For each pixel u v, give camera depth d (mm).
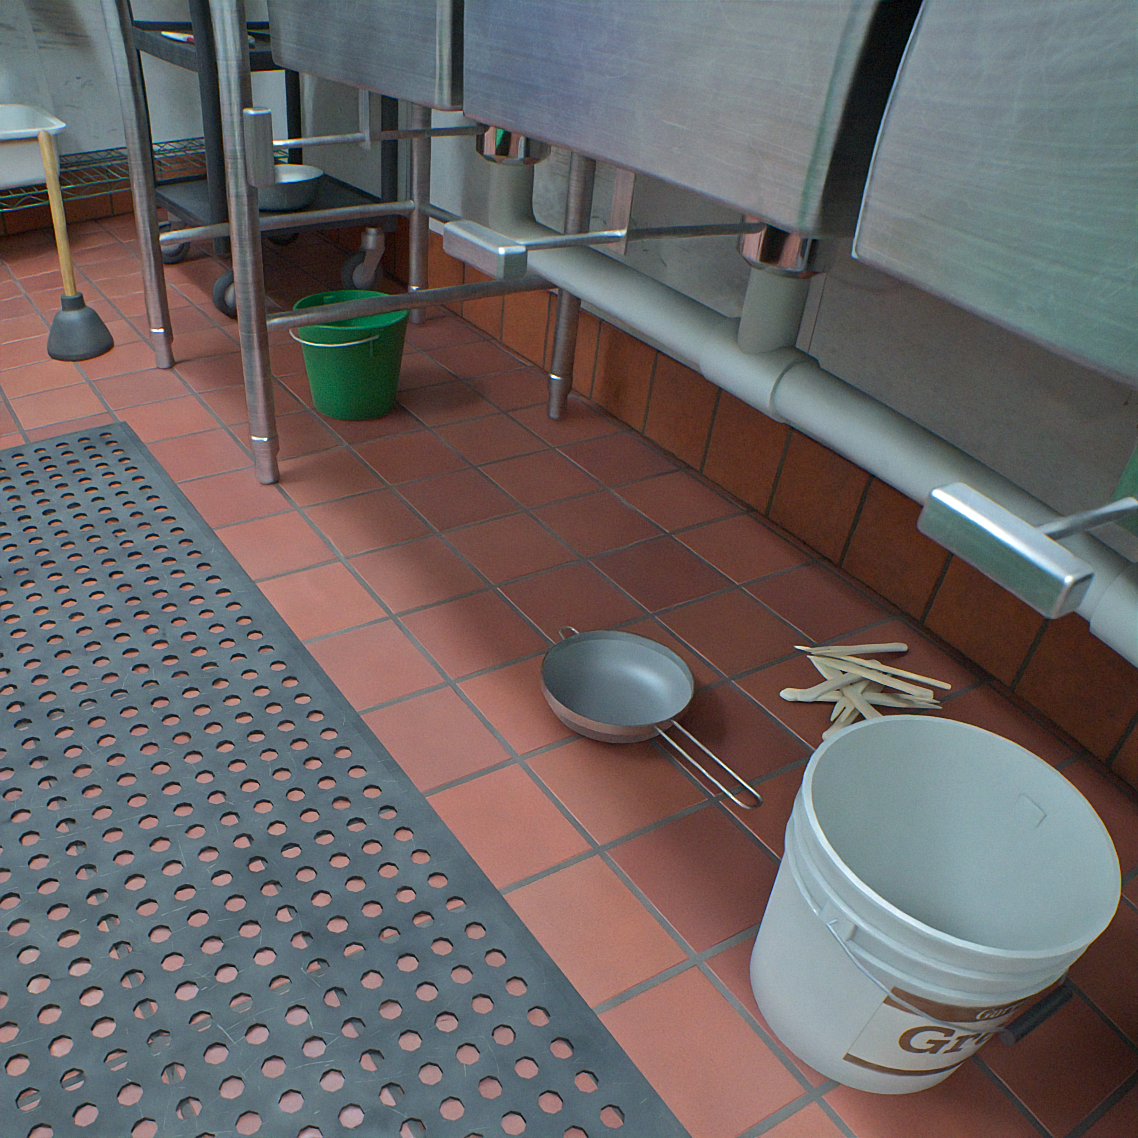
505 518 1462
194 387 1753
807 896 736
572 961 901
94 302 2086
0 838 974
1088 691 1111
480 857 986
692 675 1119
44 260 2335
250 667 1180
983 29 429
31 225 2539
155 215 1608
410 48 816
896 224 493
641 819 1032
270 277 2210
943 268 480
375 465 1564
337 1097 793
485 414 1713
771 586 1359
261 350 1352
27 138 2081
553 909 943
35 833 985
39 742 1083
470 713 1144
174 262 2280
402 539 1409
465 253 685
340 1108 787
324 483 1516
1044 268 434
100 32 2322
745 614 1307
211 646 1206
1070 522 433
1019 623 1167
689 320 931
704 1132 789
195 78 2487
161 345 1776
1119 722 1085
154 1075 801
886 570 1325
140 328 1964
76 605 1256
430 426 1671
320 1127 775
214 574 1318
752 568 1389
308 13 946
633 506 1503
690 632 1274
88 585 1298
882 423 787
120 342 1908
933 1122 800
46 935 894
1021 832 804
